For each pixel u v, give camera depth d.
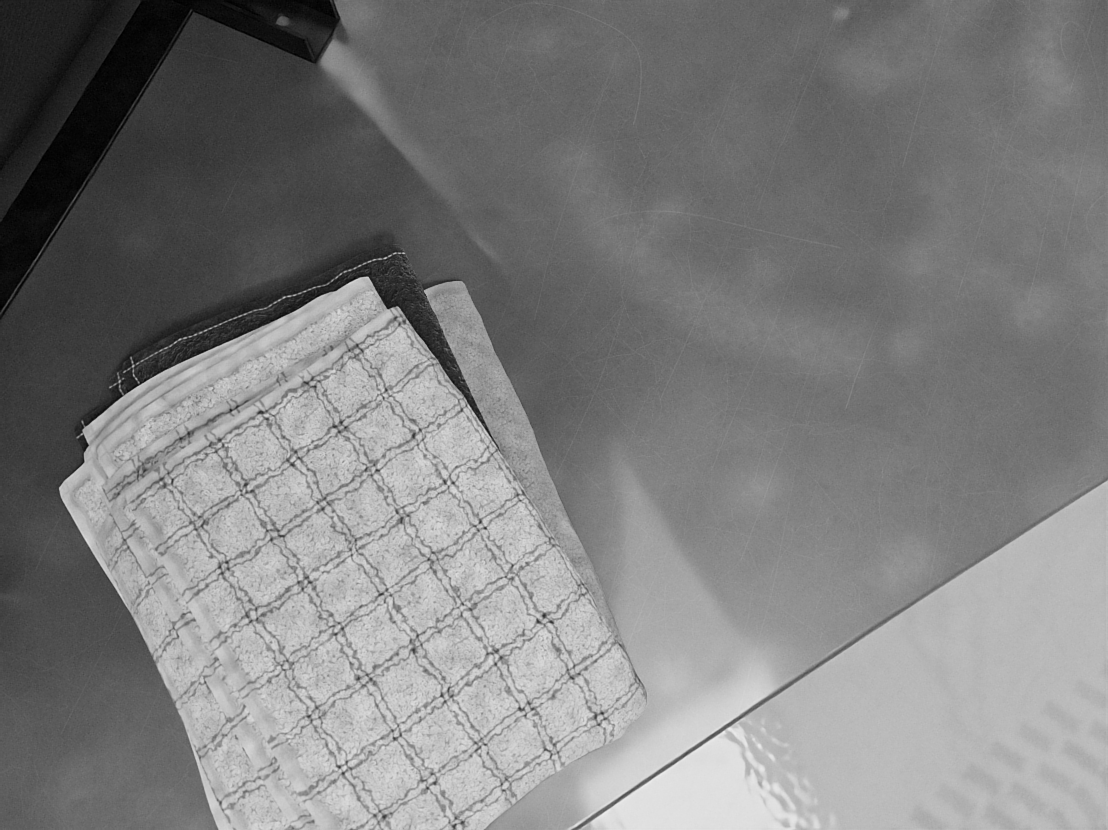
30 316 0.670
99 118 0.698
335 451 0.582
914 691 1.360
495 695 0.552
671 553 0.629
